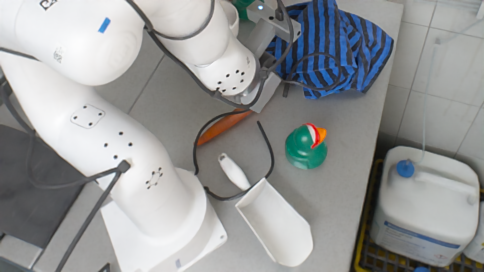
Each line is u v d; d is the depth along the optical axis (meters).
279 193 0.728
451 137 1.476
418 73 1.296
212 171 0.759
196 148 0.789
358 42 0.895
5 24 0.391
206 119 0.826
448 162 1.401
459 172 1.377
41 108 0.511
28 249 0.691
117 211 0.649
